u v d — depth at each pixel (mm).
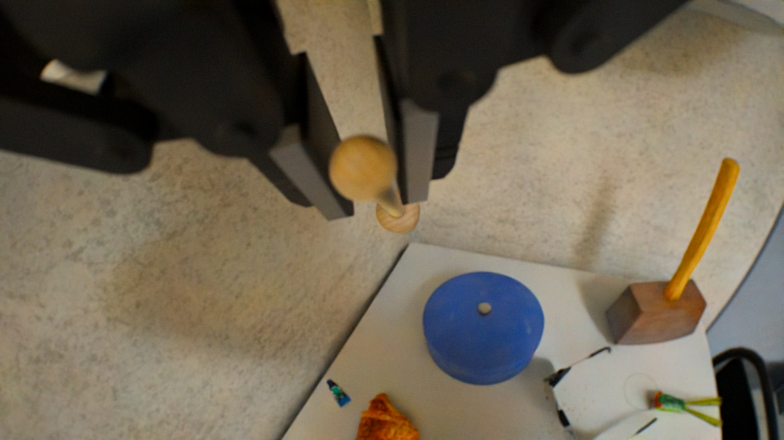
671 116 308
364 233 535
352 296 527
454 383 393
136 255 188
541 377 371
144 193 189
